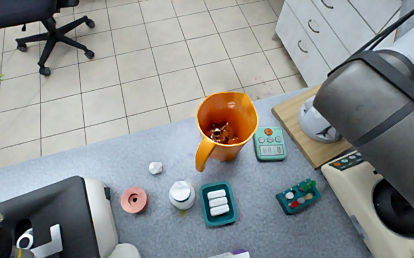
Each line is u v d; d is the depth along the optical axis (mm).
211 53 1873
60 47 1863
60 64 1792
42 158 544
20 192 510
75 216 321
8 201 326
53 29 1720
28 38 1740
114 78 1749
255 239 484
